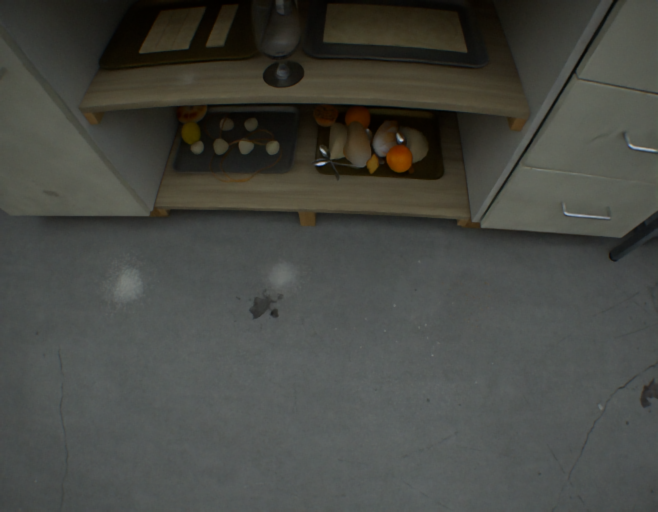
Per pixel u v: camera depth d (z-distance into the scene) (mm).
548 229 964
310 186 1044
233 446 897
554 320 1013
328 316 1026
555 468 859
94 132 722
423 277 1067
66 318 1021
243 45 703
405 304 1038
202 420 921
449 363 975
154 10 773
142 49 703
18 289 1055
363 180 1051
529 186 790
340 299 1044
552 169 726
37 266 1087
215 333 1009
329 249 1101
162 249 1105
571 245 1104
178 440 899
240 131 1122
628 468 844
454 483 858
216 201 1029
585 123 591
